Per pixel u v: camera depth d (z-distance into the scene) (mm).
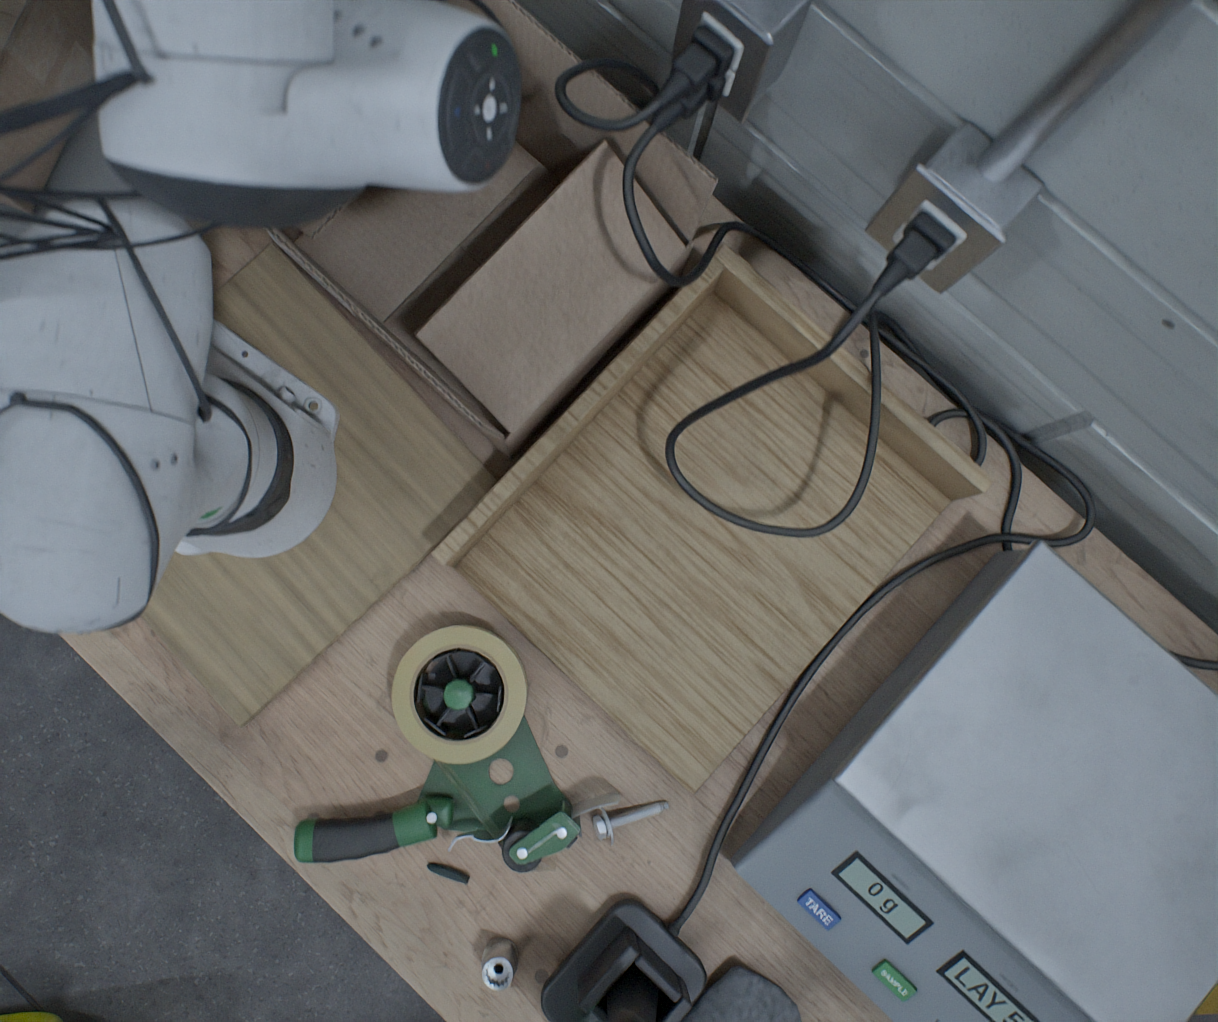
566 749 950
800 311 915
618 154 864
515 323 847
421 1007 1764
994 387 961
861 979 881
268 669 945
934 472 942
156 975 1770
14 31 802
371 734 951
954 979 858
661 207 882
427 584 971
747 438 978
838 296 1011
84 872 1793
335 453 973
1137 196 628
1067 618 854
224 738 951
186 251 632
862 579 960
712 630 953
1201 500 848
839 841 866
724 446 977
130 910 1785
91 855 1797
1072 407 885
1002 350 897
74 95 418
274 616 952
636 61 972
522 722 951
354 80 448
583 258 857
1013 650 850
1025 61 609
